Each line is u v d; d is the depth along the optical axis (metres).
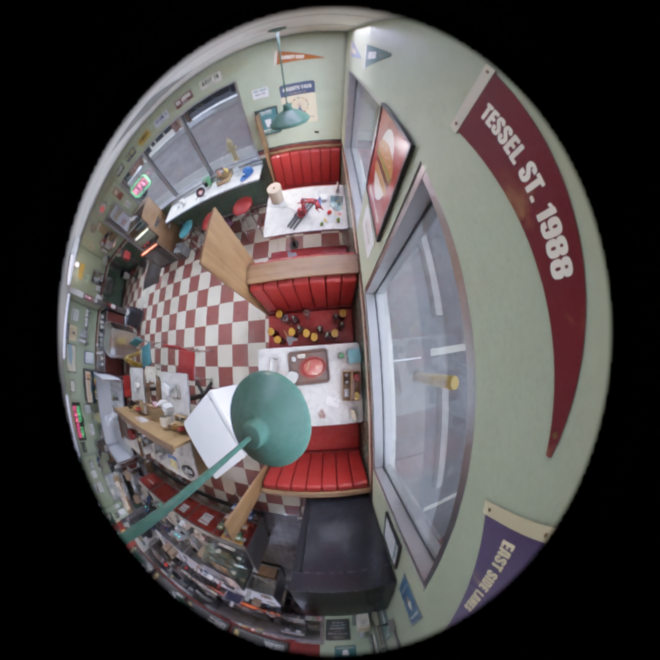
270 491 1.210
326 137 1.649
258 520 1.837
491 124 0.077
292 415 0.534
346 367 1.685
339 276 1.511
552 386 0.084
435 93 0.145
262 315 2.505
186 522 1.117
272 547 1.921
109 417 0.986
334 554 0.650
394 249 0.760
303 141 1.670
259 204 2.679
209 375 2.365
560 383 0.068
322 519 1.002
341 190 1.965
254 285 1.489
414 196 0.445
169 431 1.390
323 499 1.260
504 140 0.073
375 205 0.793
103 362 1.383
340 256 1.493
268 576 1.410
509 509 0.090
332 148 1.771
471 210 0.224
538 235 0.091
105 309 1.540
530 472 0.082
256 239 2.673
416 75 0.147
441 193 0.301
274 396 0.534
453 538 0.196
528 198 0.086
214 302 2.520
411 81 0.182
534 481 0.066
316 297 1.770
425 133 0.266
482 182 0.170
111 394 1.434
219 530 1.323
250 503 0.971
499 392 0.197
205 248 0.821
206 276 2.580
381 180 0.643
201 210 2.300
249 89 0.719
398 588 0.314
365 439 1.539
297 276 1.463
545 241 0.080
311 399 1.640
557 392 0.072
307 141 1.679
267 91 0.833
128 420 1.033
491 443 0.194
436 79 0.106
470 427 0.270
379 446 1.192
